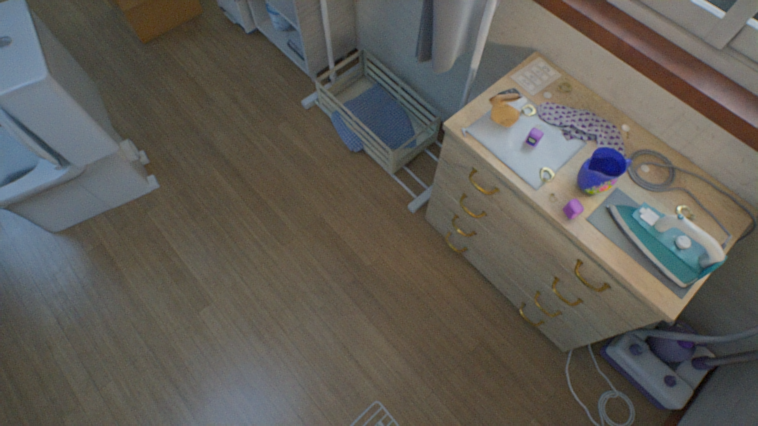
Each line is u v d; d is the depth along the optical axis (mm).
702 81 1139
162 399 1692
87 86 1669
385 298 1881
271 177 2128
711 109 1134
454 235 1840
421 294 1892
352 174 2145
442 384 1736
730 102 1111
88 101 1582
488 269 1791
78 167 1712
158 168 2137
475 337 1818
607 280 1207
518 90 1370
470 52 1714
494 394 1724
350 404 1698
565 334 1622
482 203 1478
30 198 1736
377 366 1760
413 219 2046
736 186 1222
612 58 1266
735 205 1208
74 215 1955
